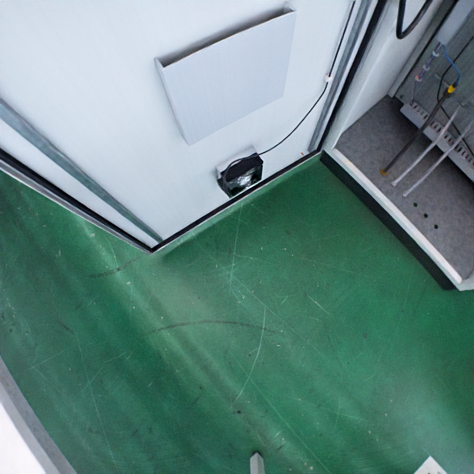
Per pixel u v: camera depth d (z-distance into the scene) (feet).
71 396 3.338
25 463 0.904
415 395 3.289
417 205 3.554
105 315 3.597
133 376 3.410
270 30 1.346
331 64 2.099
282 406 3.310
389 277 3.668
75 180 1.638
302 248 3.779
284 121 2.537
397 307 3.571
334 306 3.594
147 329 3.553
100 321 3.578
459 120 3.197
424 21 2.514
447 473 3.005
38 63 0.929
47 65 0.959
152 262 3.759
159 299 3.644
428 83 3.209
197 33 1.246
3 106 0.935
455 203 3.553
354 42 1.894
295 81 2.060
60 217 3.932
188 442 3.211
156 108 1.541
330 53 1.958
